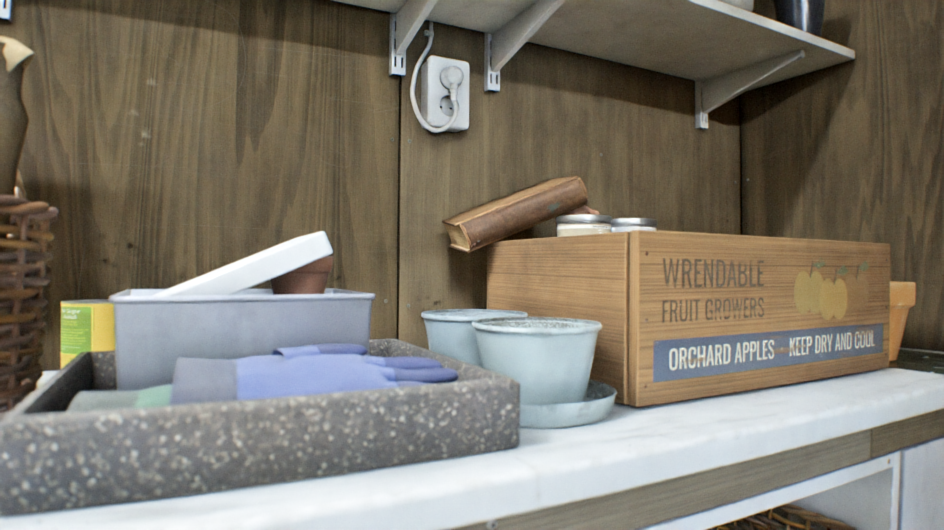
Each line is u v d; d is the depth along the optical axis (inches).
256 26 35.38
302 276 22.13
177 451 13.88
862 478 28.88
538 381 21.49
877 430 26.56
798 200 50.17
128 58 32.13
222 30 34.46
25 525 11.98
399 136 39.93
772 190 52.51
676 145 51.67
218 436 14.33
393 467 16.57
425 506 14.87
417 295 40.17
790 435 21.82
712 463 19.78
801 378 28.45
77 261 30.96
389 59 39.21
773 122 52.40
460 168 41.76
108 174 31.68
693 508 20.74
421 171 40.37
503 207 33.56
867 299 31.30
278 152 35.99
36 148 30.06
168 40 33.09
